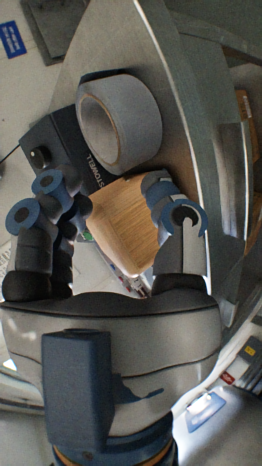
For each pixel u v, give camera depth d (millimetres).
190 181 163
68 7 335
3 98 413
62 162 249
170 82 108
